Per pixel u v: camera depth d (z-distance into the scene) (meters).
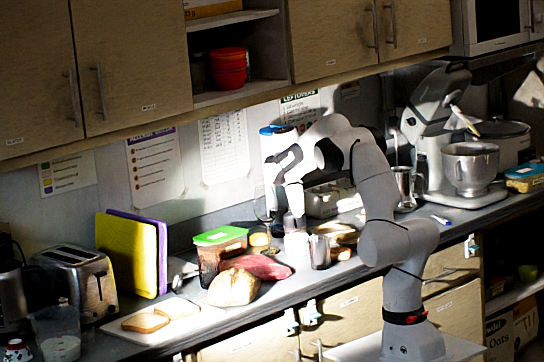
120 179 4.084
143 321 3.585
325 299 3.924
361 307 4.042
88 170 3.992
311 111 4.619
